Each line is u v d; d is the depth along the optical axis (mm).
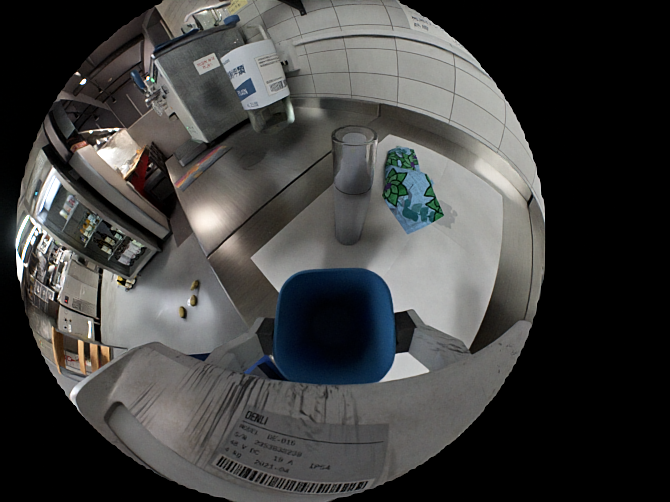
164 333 1128
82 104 622
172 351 57
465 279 118
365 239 190
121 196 1162
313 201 248
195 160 539
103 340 1311
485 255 114
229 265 234
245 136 497
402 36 105
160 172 1792
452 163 197
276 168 327
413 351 53
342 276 91
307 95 475
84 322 1175
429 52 97
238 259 235
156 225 1605
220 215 302
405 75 200
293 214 247
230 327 1015
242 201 303
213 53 326
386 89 271
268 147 393
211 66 360
